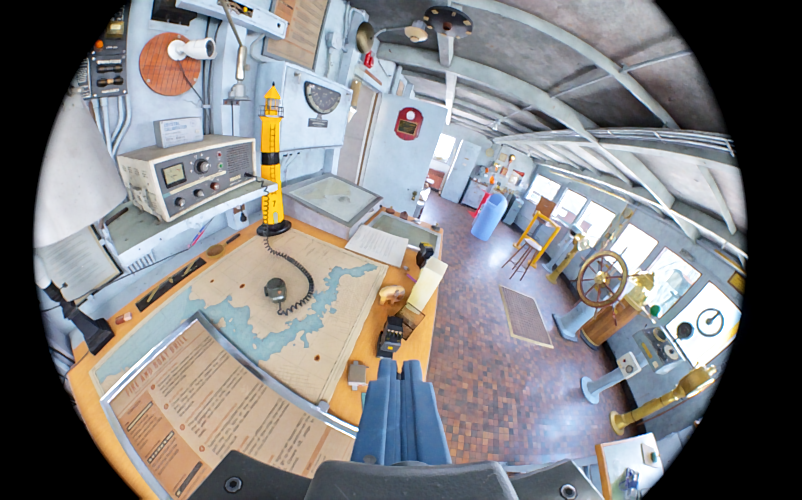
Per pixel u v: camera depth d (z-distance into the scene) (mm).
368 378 432
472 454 826
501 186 5427
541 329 1999
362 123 2019
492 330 1868
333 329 522
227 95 432
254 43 404
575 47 400
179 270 466
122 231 201
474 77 1159
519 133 2696
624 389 1169
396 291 624
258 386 322
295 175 1119
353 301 629
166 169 240
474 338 1734
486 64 1060
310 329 499
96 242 197
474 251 3332
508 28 563
